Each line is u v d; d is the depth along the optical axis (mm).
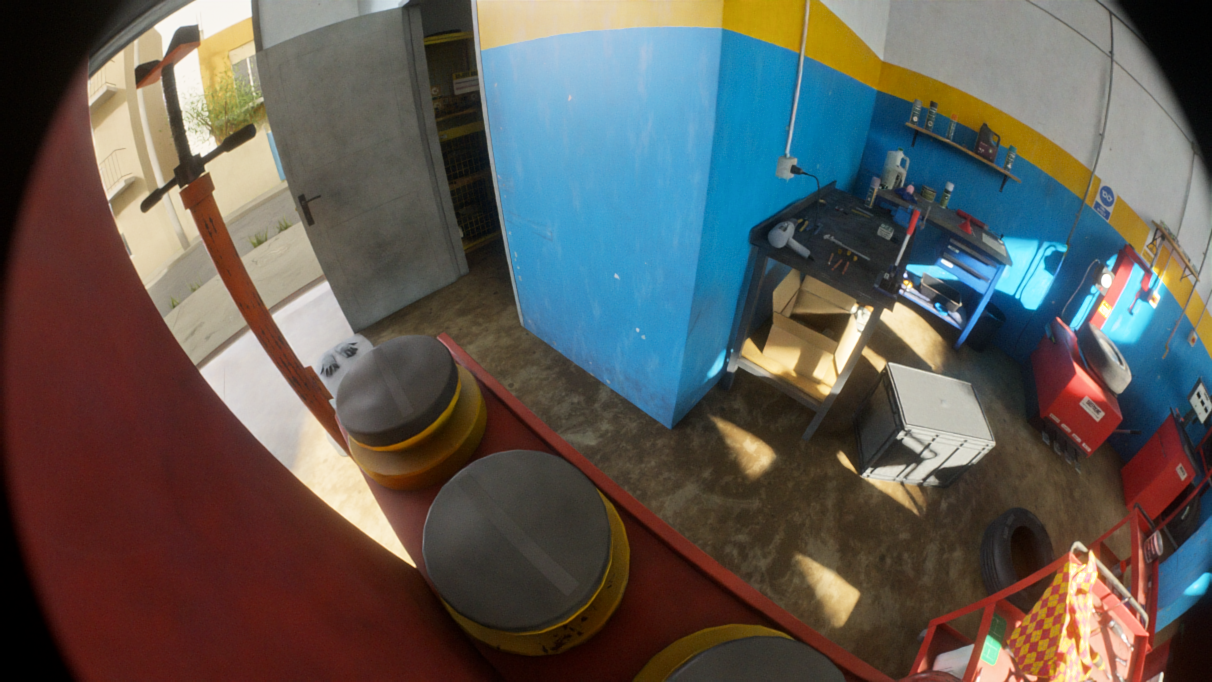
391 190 1976
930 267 2497
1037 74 852
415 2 1260
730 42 682
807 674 140
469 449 306
